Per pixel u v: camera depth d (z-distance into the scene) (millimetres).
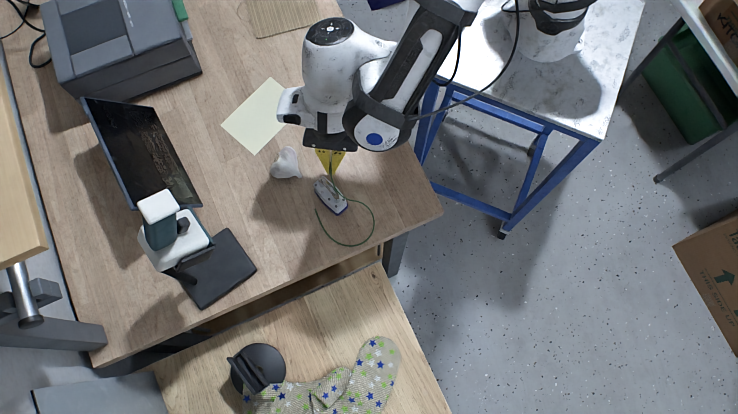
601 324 1973
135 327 1073
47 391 871
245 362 1119
